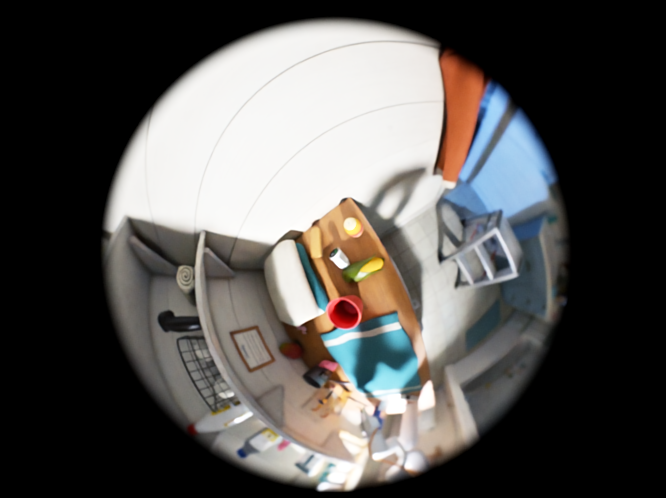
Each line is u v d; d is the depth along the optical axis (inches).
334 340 15.83
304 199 14.09
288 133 5.17
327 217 18.76
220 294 13.08
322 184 12.99
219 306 11.65
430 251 36.90
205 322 3.98
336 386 13.97
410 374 8.26
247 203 9.69
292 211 15.05
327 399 11.80
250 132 3.18
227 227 10.23
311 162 9.35
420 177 17.14
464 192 24.85
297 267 15.46
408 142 8.32
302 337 19.32
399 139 7.96
